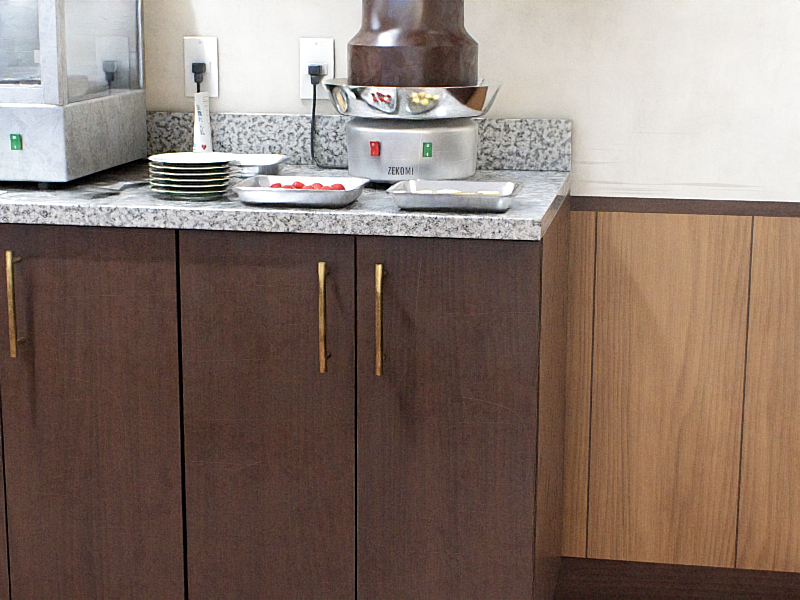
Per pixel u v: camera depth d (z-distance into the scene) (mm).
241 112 3117
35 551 2697
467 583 2563
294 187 2592
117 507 2651
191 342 2567
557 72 2988
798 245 2970
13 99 2649
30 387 2636
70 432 2639
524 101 3010
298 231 2469
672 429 3087
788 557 3096
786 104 2922
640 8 2936
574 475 3142
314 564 2606
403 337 2499
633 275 3039
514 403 2487
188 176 2577
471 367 2488
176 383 2586
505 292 2453
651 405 3085
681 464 3097
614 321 3064
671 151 2979
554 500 2932
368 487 2561
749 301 3009
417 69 2650
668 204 2999
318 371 2536
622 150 2995
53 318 2603
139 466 2629
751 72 2922
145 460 2624
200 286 2544
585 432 3120
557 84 2992
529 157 3008
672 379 3066
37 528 2687
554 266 2701
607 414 3105
